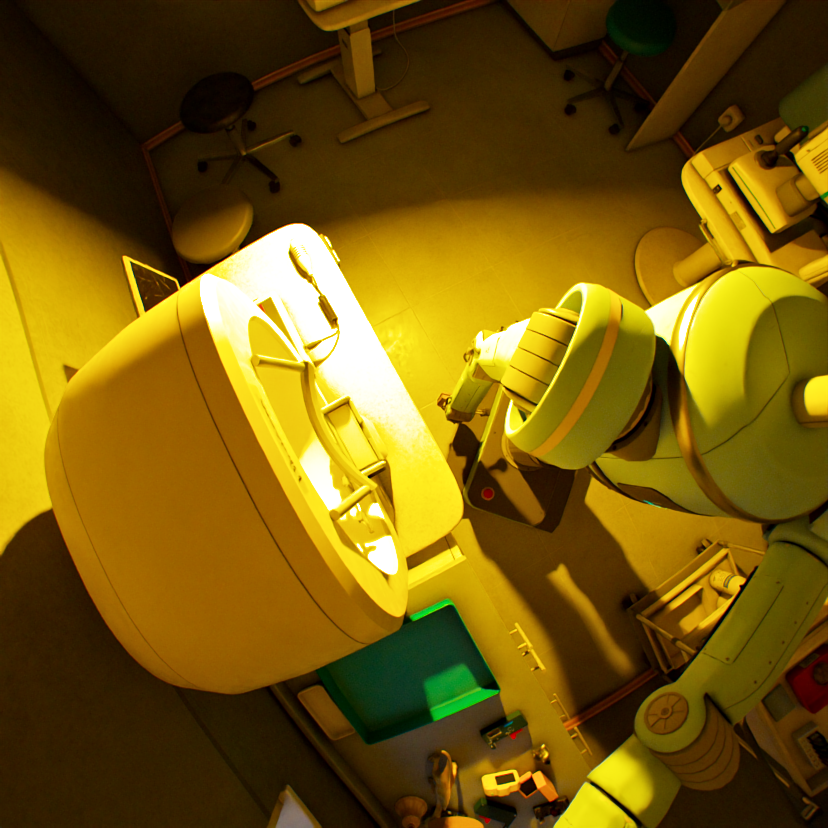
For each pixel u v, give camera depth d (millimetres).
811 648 875
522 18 1847
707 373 369
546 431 420
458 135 1852
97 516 346
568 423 404
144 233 1393
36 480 485
